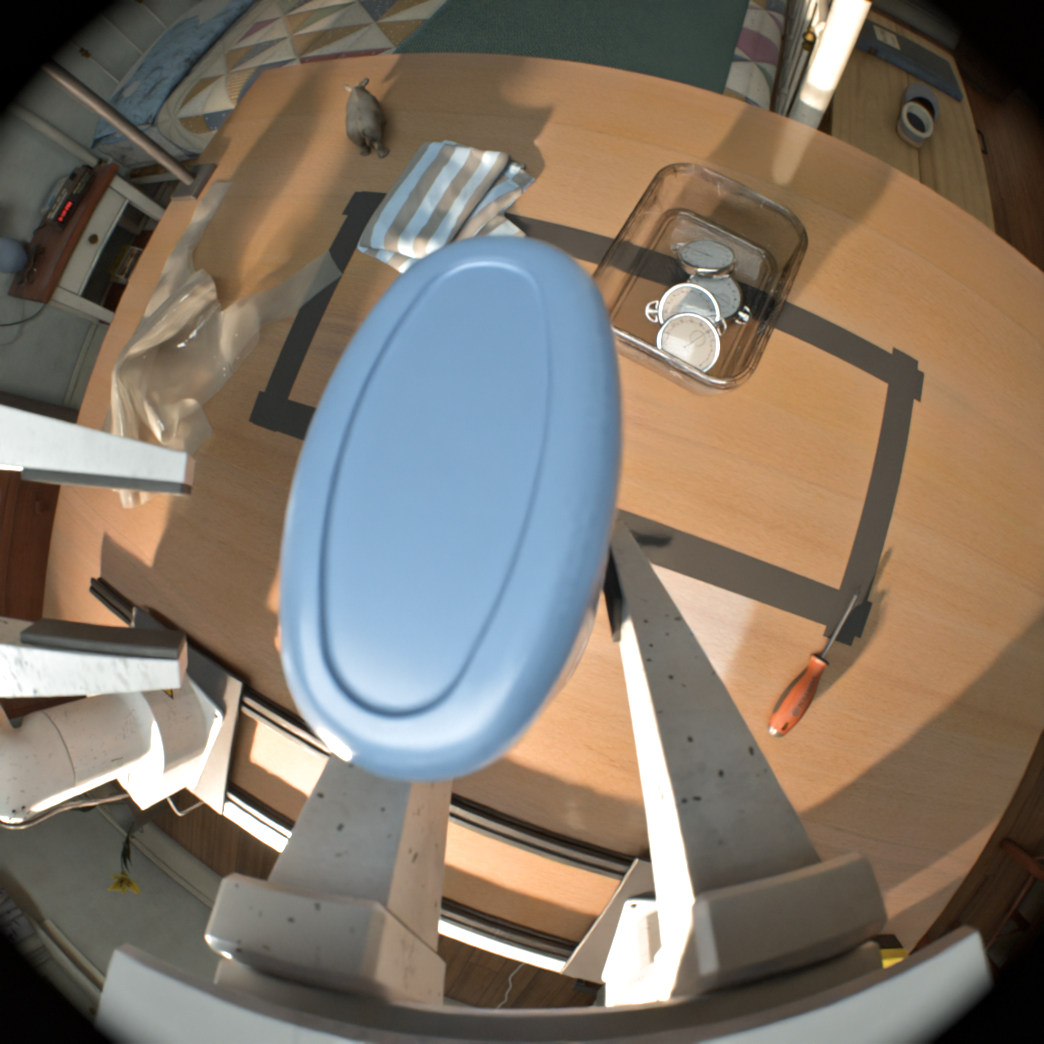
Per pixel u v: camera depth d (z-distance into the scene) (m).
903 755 0.358
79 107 0.749
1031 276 0.338
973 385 0.358
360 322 0.446
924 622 0.362
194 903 1.147
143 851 1.221
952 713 0.350
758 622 0.387
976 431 0.357
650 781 0.076
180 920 1.035
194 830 1.353
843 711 0.371
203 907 1.153
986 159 1.003
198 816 1.349
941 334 0.364
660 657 0.085
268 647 0.449
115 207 0.925
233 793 0.434
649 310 0.397
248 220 0.478
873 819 0.358
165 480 0.067
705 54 0.554
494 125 0.437
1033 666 0.332
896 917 0.339
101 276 1.267
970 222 0.354
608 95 0.421
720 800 0.057
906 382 0.371
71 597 0.503
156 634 0.074
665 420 0.404
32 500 0.978
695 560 0.397
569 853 0.381
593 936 0.368
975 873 0.943
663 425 0.404
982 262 0.353
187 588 0.467
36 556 1.032
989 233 0.349
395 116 0.456
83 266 0.925
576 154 0.423
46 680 0.054
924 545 0.365
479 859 0.412
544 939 0.391
